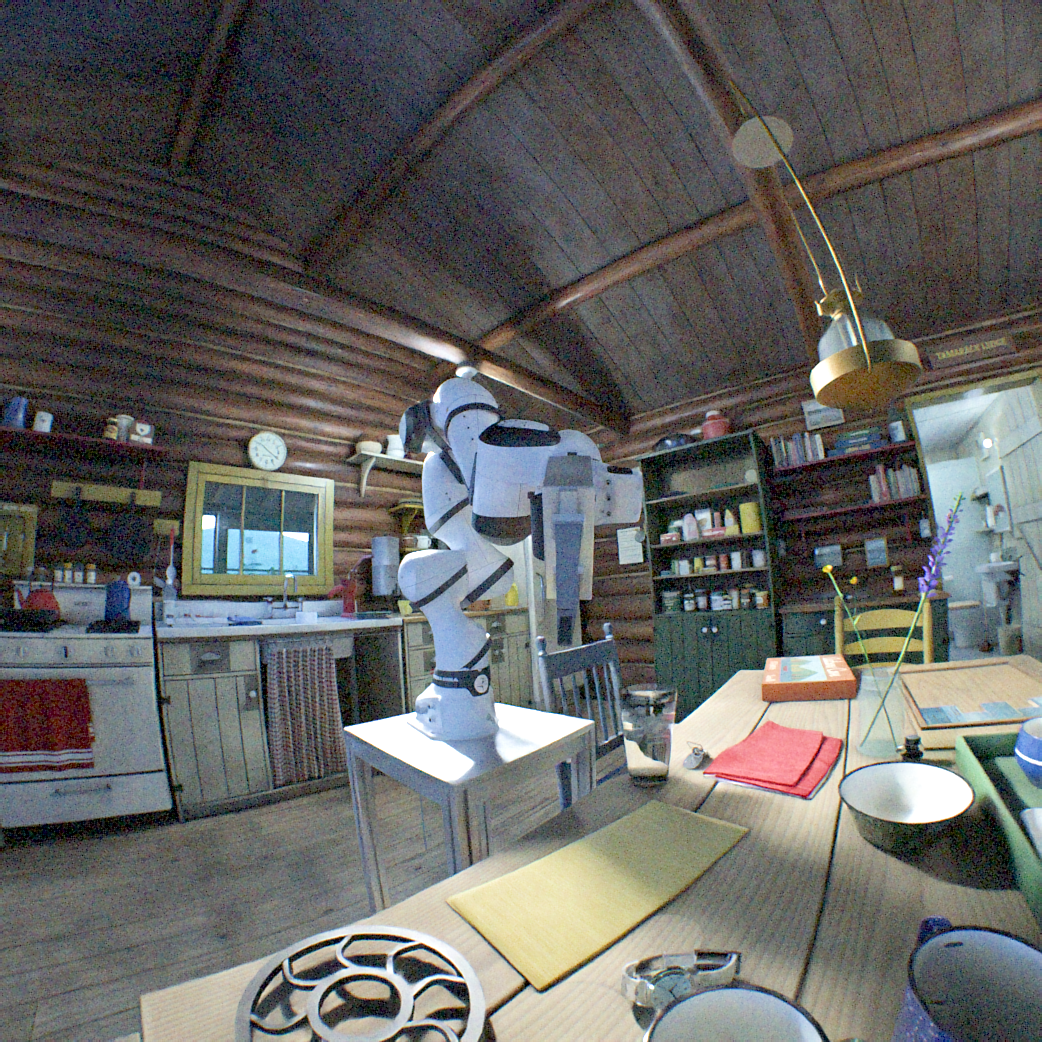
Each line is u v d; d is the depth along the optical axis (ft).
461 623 2.743
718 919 0.845
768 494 8.626
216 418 7.626
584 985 0.693
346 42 4.584
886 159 3.939
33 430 4.455
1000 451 7.116
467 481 2.350
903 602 5.782
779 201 3.626
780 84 3.930
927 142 3.413
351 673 8.342
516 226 7.713
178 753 4.645
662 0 1.708
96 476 5.747
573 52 4.457
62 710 3.401
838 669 2.719
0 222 2.275
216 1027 0.461
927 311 6.008
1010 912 0.440
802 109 4.124
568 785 3.555
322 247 8.508
